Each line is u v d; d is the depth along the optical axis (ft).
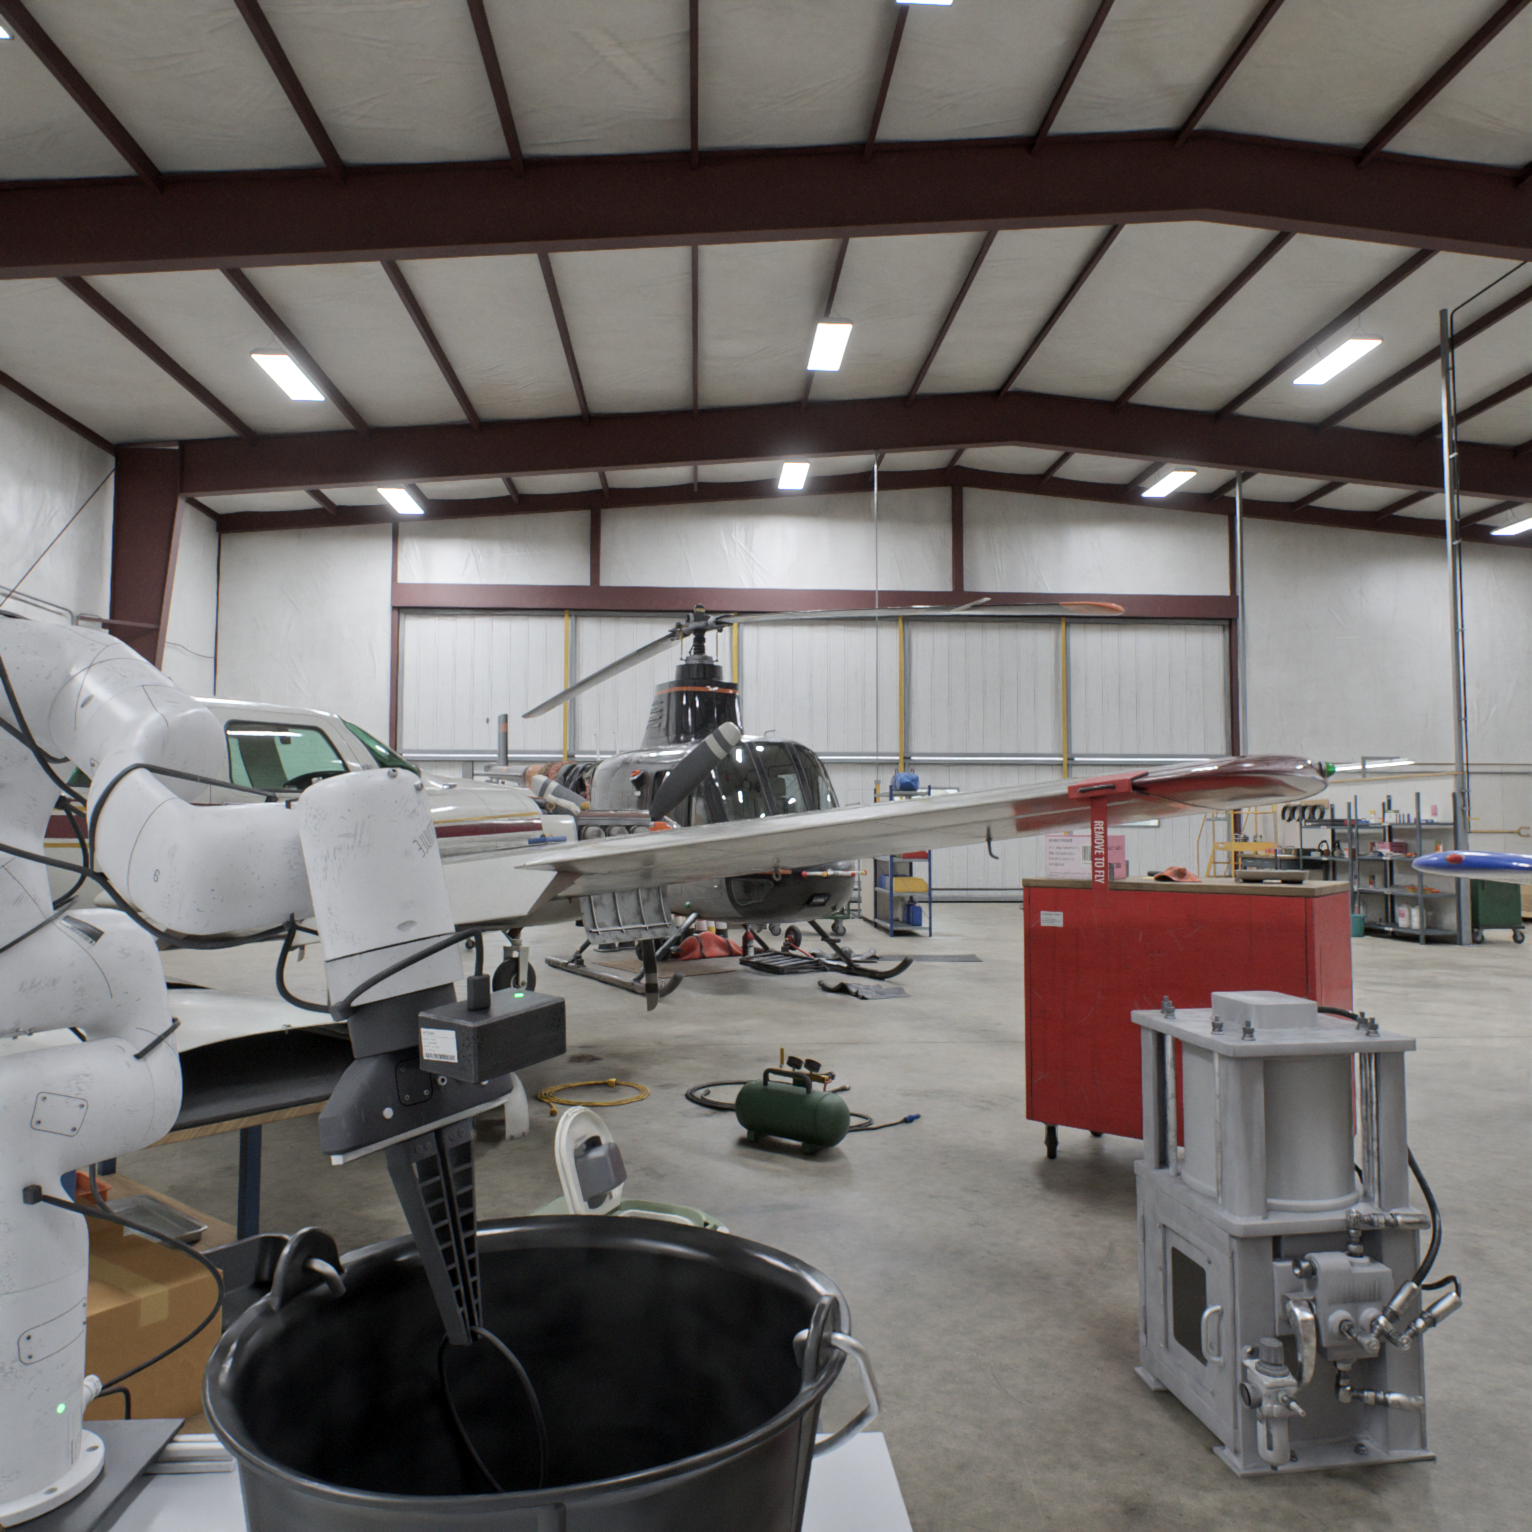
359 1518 1.409
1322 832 49.850
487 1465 2.185
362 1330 2.075
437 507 62.323
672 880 14.032
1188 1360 7.998
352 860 2.073
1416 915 42.001
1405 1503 7.006
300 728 20.670
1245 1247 7.424
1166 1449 7.609
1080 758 64.381
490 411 50.278
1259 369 48.722
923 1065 19.897
